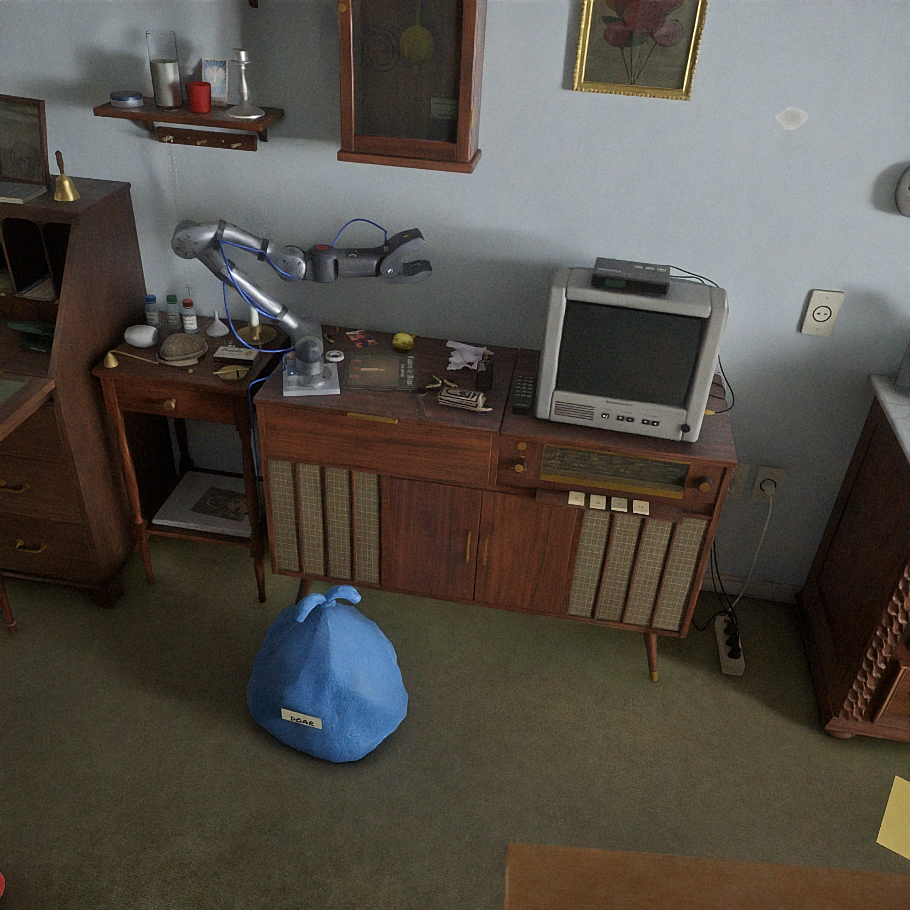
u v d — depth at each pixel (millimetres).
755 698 2302
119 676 2261
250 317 2410
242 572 2619
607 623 2216
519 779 2058
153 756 2062
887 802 2053
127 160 2217
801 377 2224
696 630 2505
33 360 2104
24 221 2229
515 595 2216
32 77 2140
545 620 2509
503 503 2060
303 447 2073
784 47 1822
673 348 1801
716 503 1957
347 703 1962
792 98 1873
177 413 2174
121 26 2035
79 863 1833
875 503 2105
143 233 2324
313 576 2306
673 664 2389
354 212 2188
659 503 1998
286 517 2214
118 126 2171
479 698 2257
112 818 1923
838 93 1852
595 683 2319
